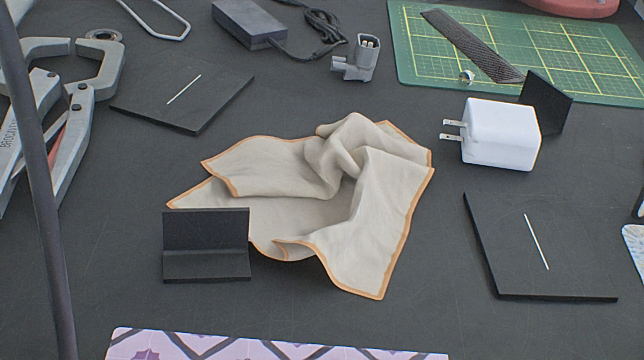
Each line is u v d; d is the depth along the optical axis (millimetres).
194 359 459
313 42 832
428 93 762
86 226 550
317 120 700
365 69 756
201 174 615
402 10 923
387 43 848
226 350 467
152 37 806
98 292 498
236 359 462
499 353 487
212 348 467
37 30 796
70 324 420
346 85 759
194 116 676
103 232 547
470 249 569
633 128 744
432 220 594
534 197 623
